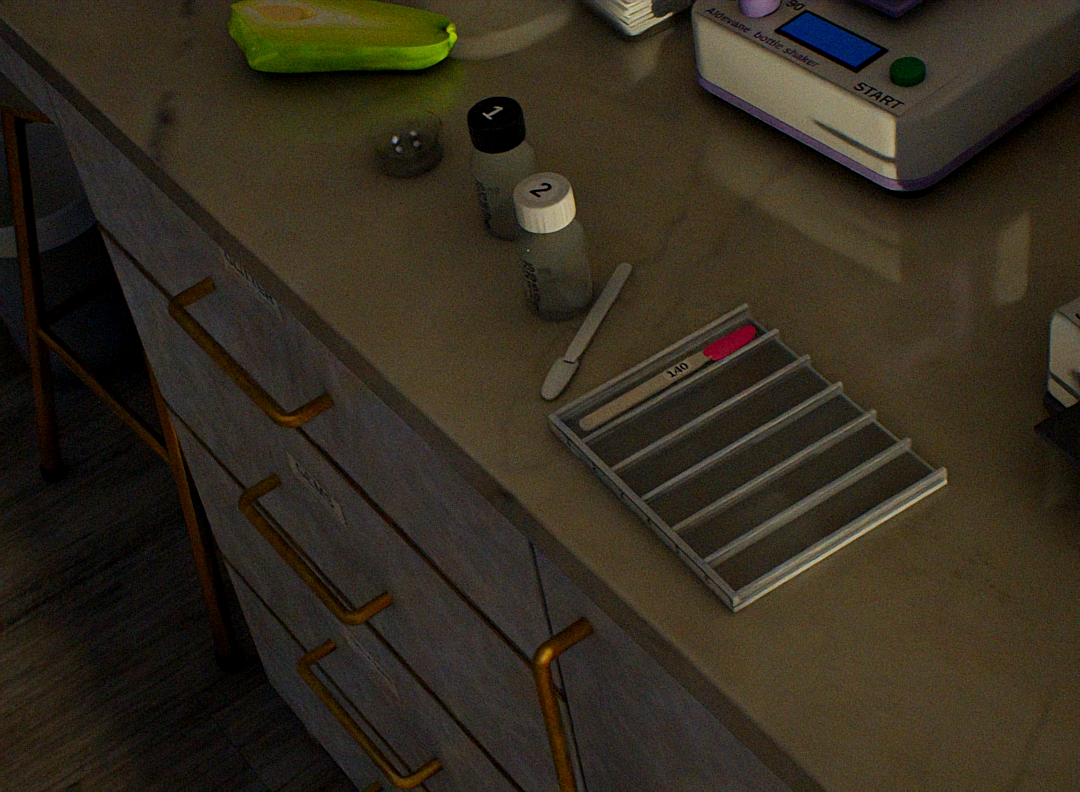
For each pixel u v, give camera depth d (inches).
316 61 50.27
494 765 56.62
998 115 43.72
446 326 44.13
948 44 43.63
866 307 42.04
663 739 43.60
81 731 84.82
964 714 34.97
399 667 60.22
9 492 95.36
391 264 45.87
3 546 93.03
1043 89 44.24
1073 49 44.18
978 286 41.82
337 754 75.12
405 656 58.93
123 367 99.75
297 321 50.80
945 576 37.02
